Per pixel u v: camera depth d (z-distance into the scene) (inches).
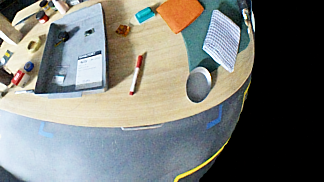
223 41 5.15
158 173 14.99
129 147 29.81
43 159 44.94
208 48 7.84
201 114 16.46
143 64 15.47
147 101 12.43
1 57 42.83
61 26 31.52
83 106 17.96
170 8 15.28
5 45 45.86
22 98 26.59
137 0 21.61
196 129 14.94
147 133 28.85
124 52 18.55
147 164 20.84
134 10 21.06
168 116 9.34
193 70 8.92
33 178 39.56
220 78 5.13
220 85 4.74
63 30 30.61
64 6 33.19
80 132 45.10
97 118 15.53
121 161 27.86
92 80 19.37
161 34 15.42
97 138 39.45
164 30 15.30
